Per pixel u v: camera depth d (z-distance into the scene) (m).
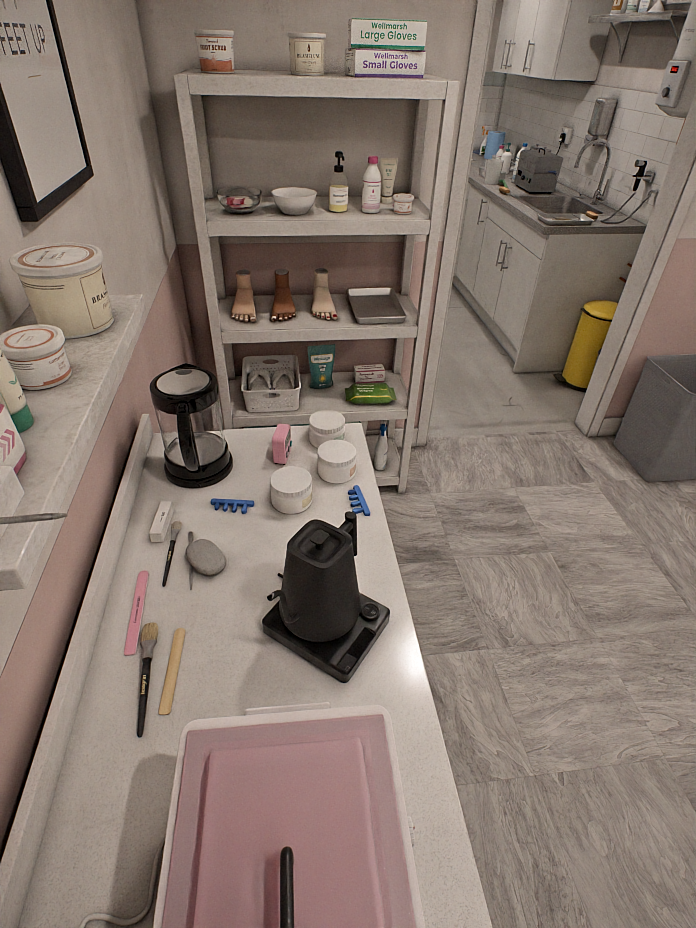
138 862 0.650
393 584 0.993
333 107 1.813
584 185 3.516
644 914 1.306
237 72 1.566
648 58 2.877
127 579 0.987
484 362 3.554
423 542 2.260
